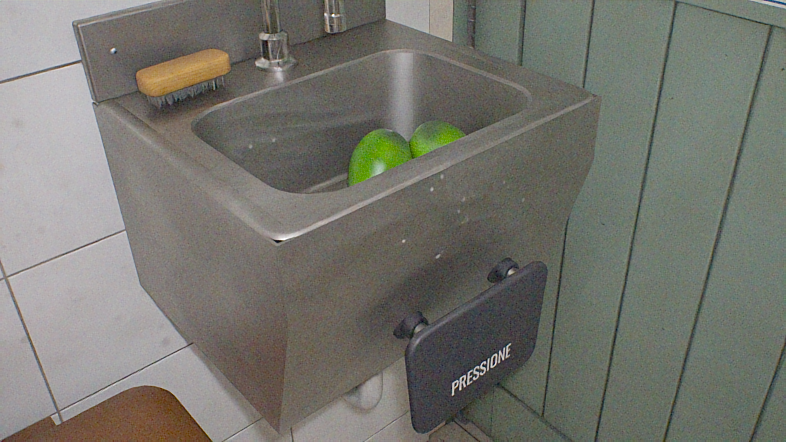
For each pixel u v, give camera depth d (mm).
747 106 795
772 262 837
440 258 667
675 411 1042
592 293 1090
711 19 791
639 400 1092
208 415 1036
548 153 705
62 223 777
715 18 787
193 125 693
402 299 669
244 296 612
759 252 846
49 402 855
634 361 1071
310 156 818
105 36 712
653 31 852
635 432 1124
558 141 708
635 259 999
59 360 841
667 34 840
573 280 1112
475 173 641
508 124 675
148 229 756
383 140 765
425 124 795
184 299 751
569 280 1119
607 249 1034
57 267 794
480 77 786
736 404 951
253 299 598
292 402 654
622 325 1064
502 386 1372
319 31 876
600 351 1121
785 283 834
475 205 660
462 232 664
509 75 772
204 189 592
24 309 788
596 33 916
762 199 819
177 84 715
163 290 800
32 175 736
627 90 910
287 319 559
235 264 600
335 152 839
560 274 1138
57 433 774
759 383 911
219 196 578
